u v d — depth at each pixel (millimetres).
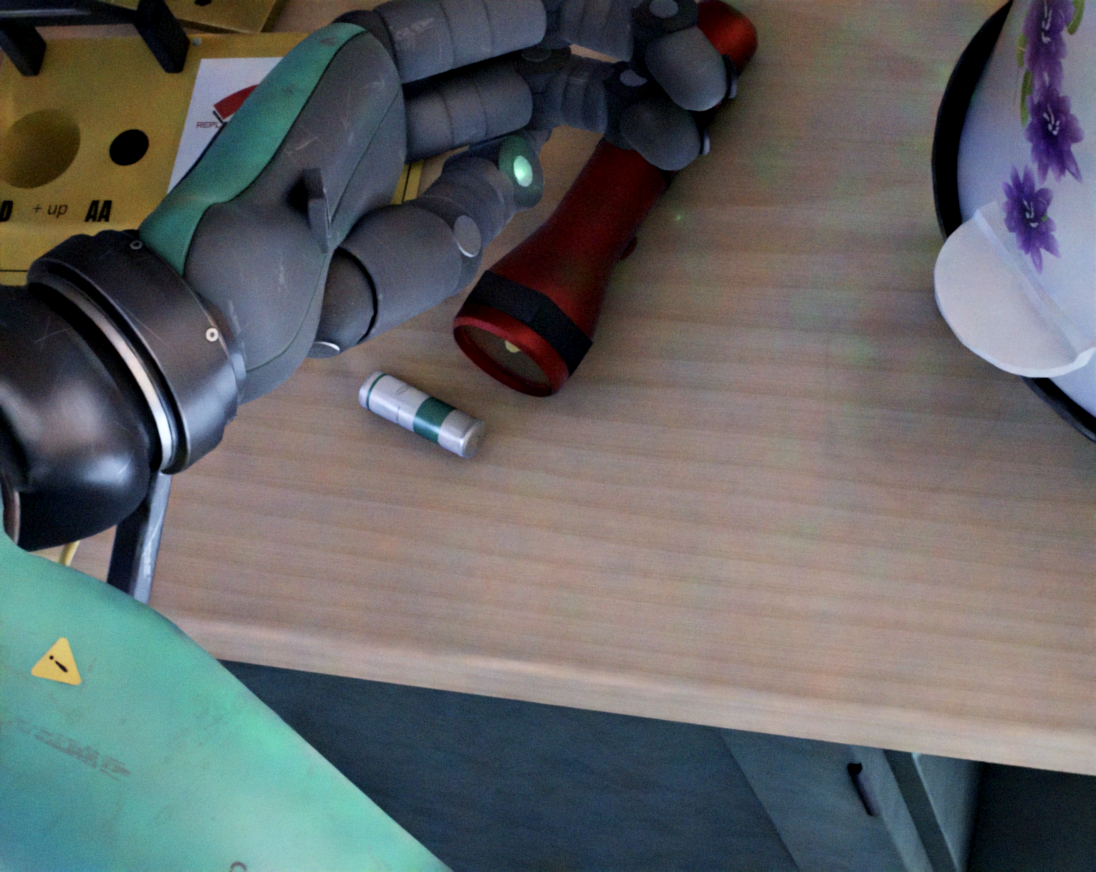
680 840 1132
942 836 1087
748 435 899
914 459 879
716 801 1064
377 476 931
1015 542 856
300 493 936
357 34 725
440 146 767
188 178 683
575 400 924
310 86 703
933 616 852
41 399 611
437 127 762
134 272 637
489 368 930
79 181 969
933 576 858
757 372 910
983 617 847
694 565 883
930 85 944
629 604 883
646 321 930
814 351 907
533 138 799
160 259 644
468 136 769
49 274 646
